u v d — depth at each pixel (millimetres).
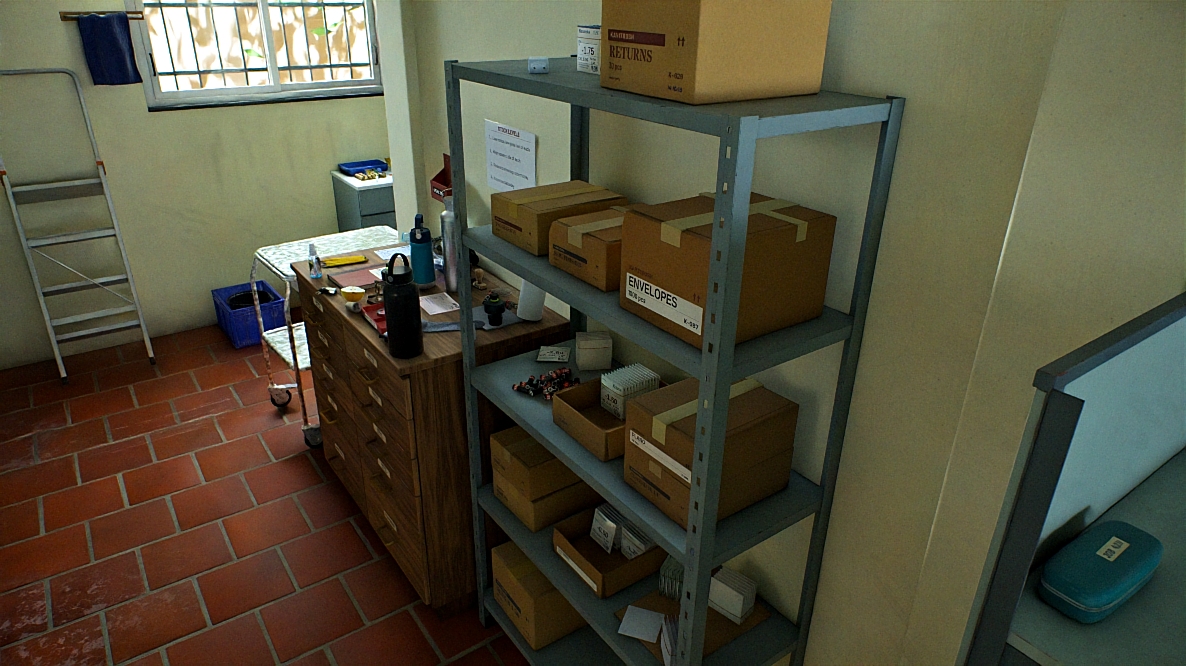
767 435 1422
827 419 1497
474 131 2428
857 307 1333
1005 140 1097
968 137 1140
